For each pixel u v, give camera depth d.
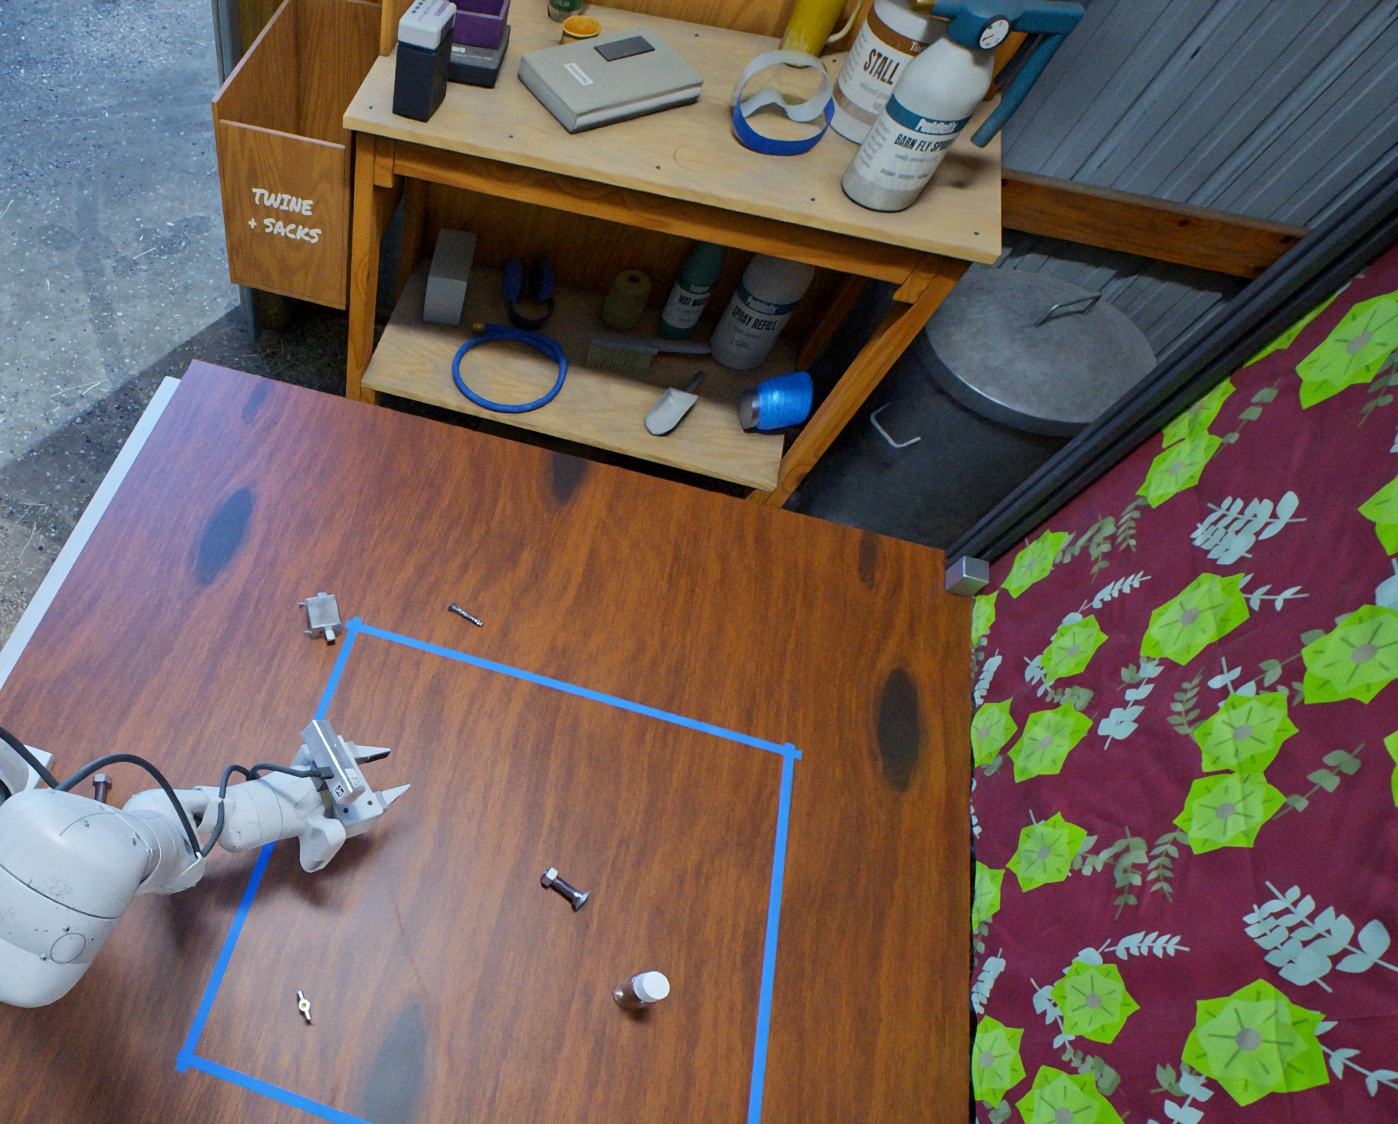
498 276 1.935
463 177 1.343
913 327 1.310
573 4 1.399
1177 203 1.548
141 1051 0.845
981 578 1.062
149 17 3.078
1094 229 1.605
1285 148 1.442
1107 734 0.803
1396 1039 0.513
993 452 1.509
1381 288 0.675
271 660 1.046
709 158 1.261
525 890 0.919
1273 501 0.709
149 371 2.278
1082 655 0.872
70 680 1.032
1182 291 1.674
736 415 1.746
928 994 0.873
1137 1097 0.666
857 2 1.340
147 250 2.502
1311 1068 0.553
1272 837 0.623
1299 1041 0.564
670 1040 0.852
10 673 1.036
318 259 1.605
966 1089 0.833
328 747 0.751
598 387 1.780
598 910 0.910
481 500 1.160
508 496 1.163
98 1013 0.860
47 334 2.340
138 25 3.054
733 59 1.381
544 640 1.061
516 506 1.155
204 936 0.895
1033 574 0.987
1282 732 0.641
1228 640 0.711
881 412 1.643
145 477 1.175
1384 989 0.529
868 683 1.036
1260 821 0.636
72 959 0.401
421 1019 0.860
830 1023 0.860
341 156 1.416
